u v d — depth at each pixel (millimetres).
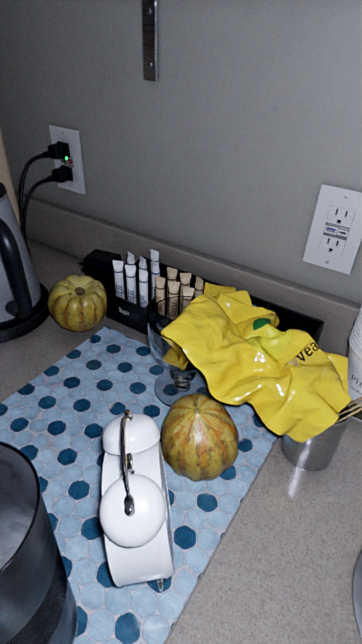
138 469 344
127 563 323
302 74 496
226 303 581
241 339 491
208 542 415
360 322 485
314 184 553
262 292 663
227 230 664
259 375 483
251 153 579
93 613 364
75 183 794
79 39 639
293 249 617
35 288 679
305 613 372
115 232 781
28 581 237
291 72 502
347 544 421
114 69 632
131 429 347
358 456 507
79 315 618
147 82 612
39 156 718
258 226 630
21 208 725
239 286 683
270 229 621
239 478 474
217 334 480
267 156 568
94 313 630
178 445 434
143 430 349
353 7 440
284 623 365
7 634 241
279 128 541
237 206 632
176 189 679
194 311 498
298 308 641
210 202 655
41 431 516
